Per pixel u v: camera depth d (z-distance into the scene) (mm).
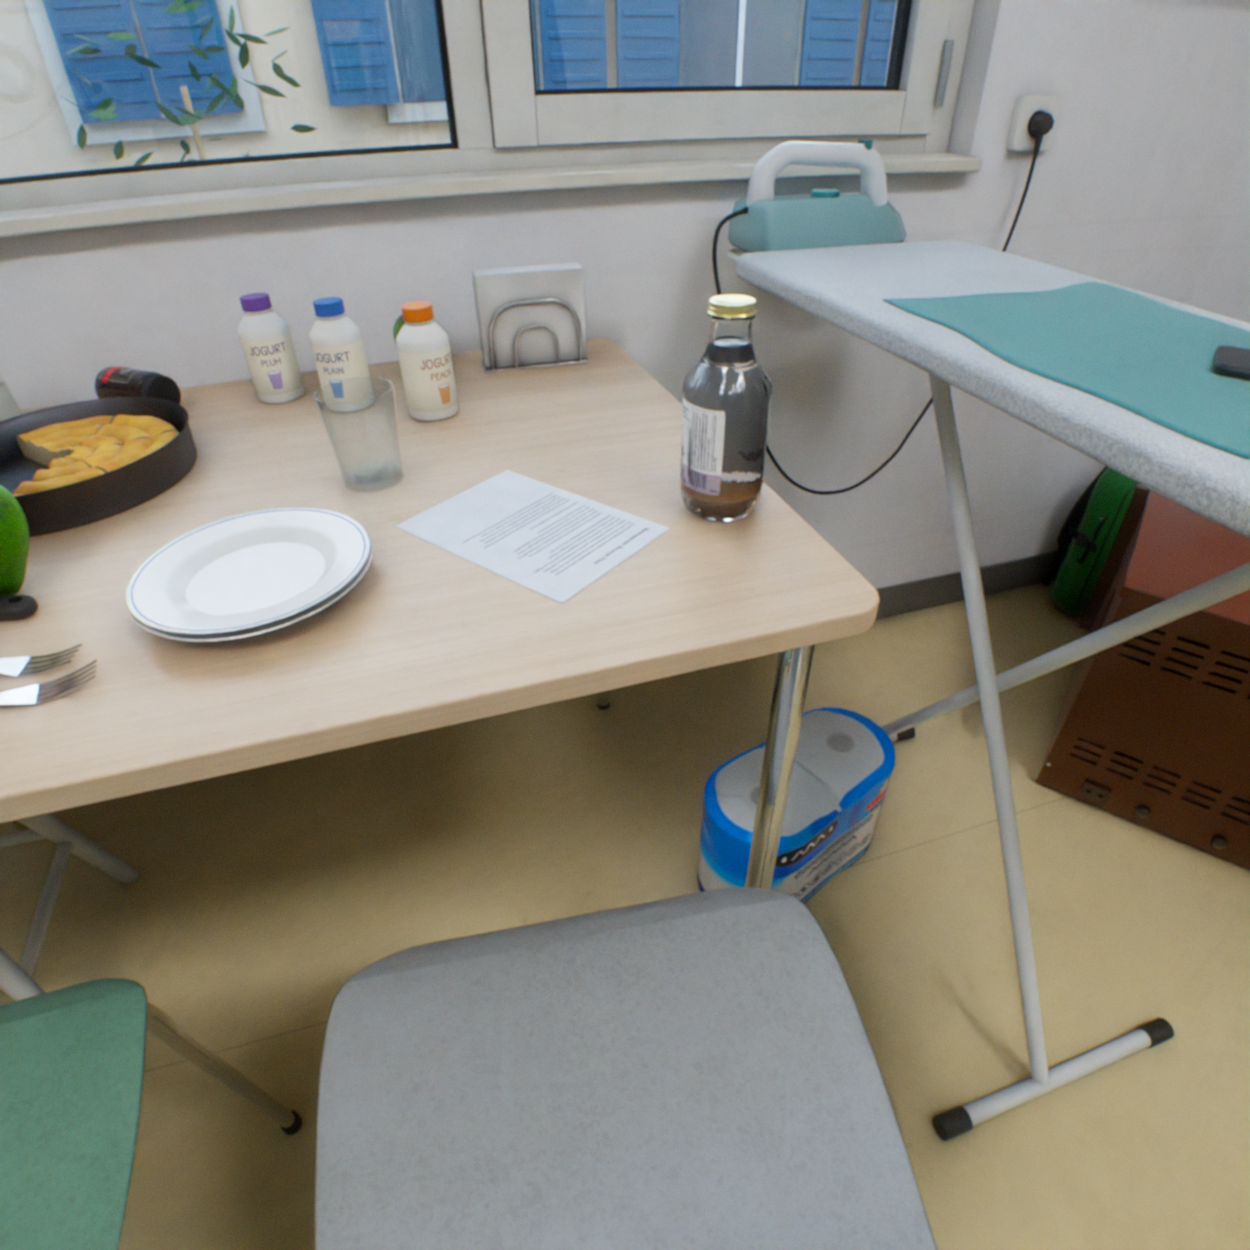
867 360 1379
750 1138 546
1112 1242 819
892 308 761
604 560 637
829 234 1044
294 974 1105
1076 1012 1036
